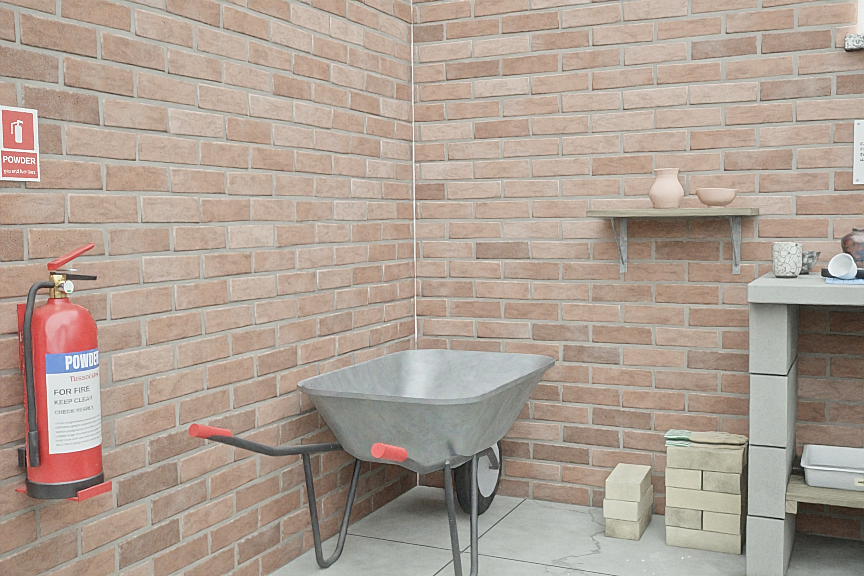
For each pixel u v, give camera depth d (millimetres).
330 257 3032
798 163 2981
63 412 1834
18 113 1902
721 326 3120
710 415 3157
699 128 3109
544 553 2901
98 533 2128
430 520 3232
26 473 1945
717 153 3088
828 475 2603
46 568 1994
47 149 1977
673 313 3186
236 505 2600
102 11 2111
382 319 3370
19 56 1907
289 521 2839
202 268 2449
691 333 3164
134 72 2209
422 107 3539
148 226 2262
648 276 3213
